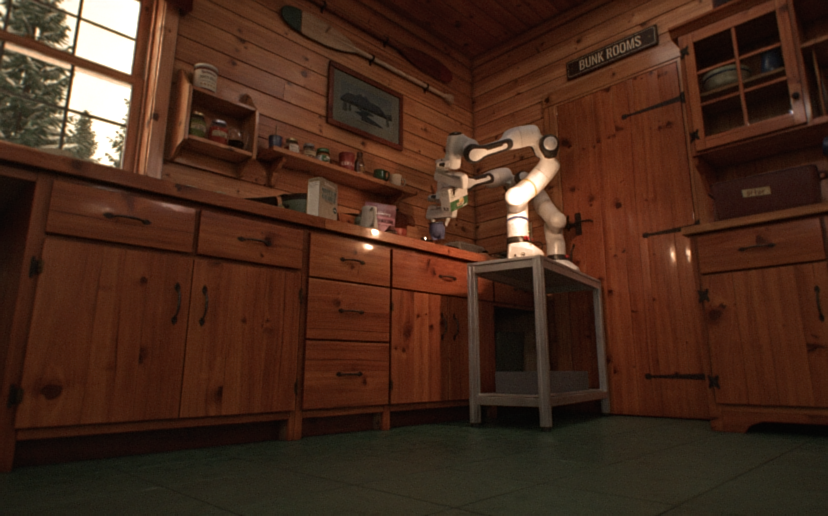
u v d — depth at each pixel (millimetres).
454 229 3910
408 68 3824
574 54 3710
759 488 1207
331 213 2480
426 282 2715
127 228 1748
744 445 1876
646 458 1616
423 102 3885
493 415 2962
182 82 2518
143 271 1763
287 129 3001
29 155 1575
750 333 2249
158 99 2489
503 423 2679
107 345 1655
